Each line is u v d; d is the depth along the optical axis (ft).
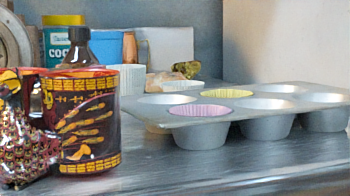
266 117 1.837
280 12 3.318
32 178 1.405
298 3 3.134
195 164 1.606
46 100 1.434
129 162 1.638
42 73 1.515
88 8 3.800
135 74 2.516
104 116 1.434
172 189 1.414
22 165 1.360
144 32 3.829
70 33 2.013
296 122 2.181
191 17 4.103
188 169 1.556
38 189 1.402
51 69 1.631
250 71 3.722
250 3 3.660
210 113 1.917
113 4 3.863
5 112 1.368
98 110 1.420
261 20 3.538
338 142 1.846
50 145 1.412
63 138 1.418
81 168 1.431
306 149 1.760
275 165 1.584
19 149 1.348
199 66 3.392
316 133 1.983
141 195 1.380
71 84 1.393
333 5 2.840
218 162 1.623
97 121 1.423
